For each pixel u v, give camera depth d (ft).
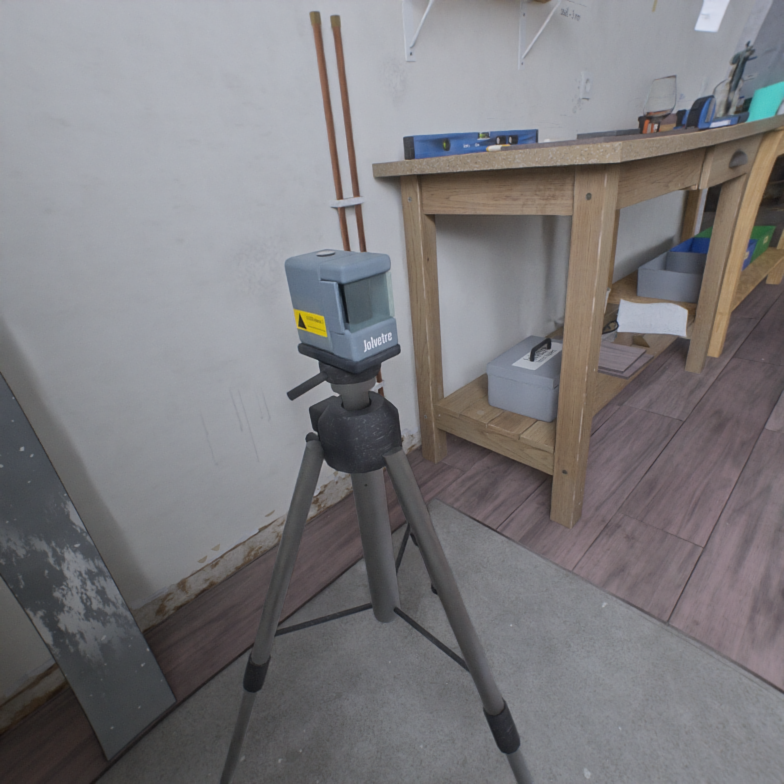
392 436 1.578
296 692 2.835
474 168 2.960
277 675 2.942
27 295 2.319
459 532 3.910
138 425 2.873
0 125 2.149
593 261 2.819
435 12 3.677
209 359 3.092
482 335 5.383
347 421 1.522
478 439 4.190
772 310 7.757
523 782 1.766
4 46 2.137
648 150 2.589
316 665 2.981
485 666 1.684
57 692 2.967
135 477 2.942
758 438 4.705
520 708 2.643
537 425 3.901
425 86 3.802
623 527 3.750
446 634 3.098
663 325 5.521
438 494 4.301
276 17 2.826
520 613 3.188
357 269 1.260
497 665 2.879
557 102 5.234
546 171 2.848
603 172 2.587
